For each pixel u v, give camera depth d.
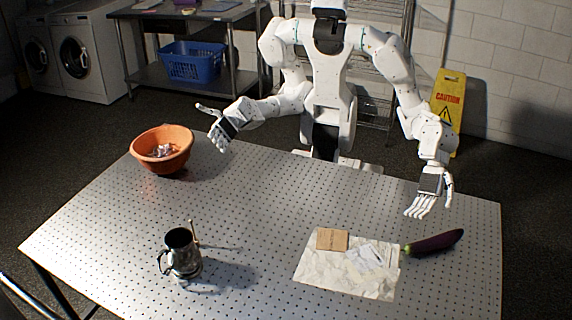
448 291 0.956
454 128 2.615
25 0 4.110
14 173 2.577
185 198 1.293
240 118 1.283
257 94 3.554
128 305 0.932
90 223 1.184
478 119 2.846
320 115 1.569
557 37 2.213
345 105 1.472
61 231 1.147
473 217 1.189
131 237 1.138
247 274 1.030
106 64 3.278
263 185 1.348
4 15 3.882
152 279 1.008
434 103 2.618
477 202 1.249
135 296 0.957
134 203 1.270
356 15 2.798
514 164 2.606
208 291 0.981
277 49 1.399
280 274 1.029
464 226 1.157
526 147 2.773
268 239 1.138
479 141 2.871
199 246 1.111
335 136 1.577
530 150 2.763
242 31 3.264
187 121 3.156
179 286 0.992
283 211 1.238
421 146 1.070
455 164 2.616
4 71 3.840
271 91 3.498
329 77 1.410
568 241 1.931
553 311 1.554
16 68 3.951
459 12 2.458
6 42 4.034
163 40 3.652
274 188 1.334
